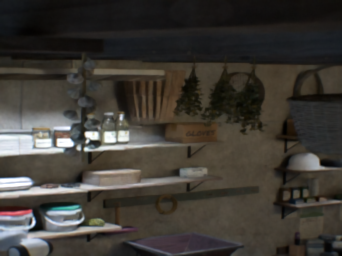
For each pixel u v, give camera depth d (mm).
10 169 4879
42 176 5004
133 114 5222
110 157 5268
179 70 5254
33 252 3756
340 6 613
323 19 627
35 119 4941
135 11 813
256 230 6048
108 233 5175
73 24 902
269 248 6140
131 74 4564
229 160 5836
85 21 884
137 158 5388
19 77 4151
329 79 6328
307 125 2781
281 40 1896
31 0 972
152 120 5231
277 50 1907
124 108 5293
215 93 3335
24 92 4883
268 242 6128
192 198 5652
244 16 693
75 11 898
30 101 4911
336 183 6484
